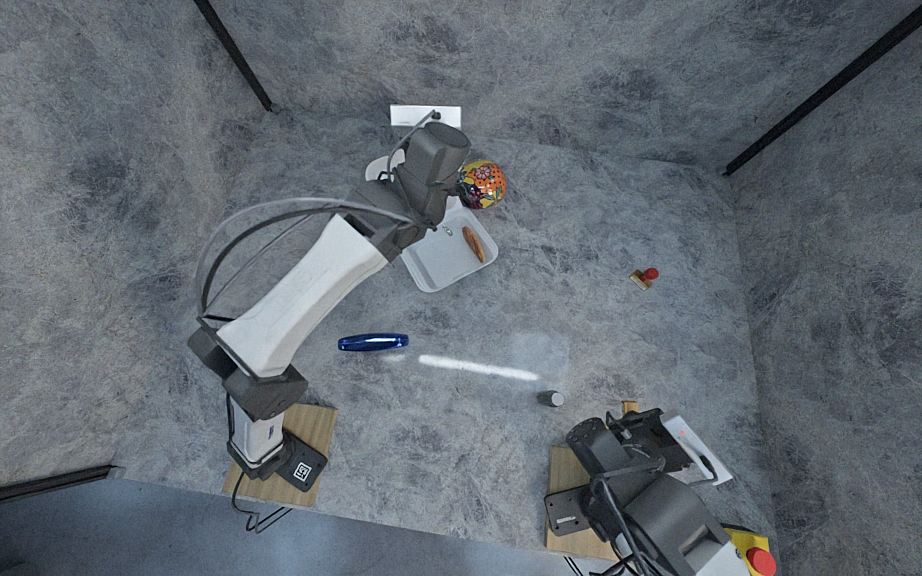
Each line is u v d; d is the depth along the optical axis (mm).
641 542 334
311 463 653
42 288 521
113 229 609
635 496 383
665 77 713
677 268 834
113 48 566
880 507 507
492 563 1286
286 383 362
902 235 531
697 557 326
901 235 532
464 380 736
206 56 745
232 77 826
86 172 555
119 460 671
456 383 733
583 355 759
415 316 780
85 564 1258
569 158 937
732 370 755
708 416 722
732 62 664
